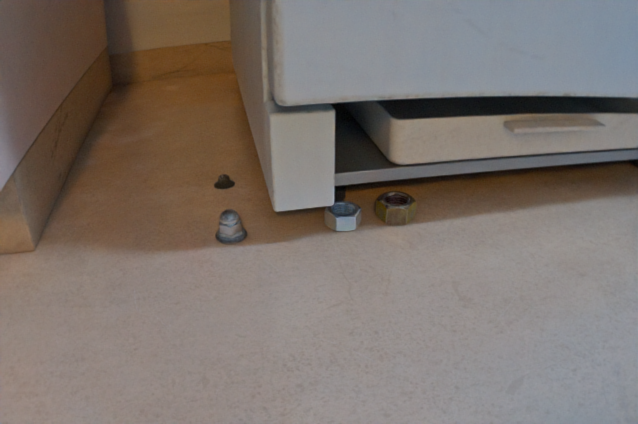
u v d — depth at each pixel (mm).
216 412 291
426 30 349
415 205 475
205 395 302
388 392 305
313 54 342
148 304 376
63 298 378
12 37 391
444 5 342
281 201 418
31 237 428
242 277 406
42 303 371
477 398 296
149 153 619
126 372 315
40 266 414
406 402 297
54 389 296
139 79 907
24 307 365
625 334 334
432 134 456
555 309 364
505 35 362
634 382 292
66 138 573
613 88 405
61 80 557
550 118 474
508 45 366
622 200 513
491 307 371
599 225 468
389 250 438
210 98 802
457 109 601
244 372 320
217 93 824
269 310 373
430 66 363
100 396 295
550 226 468
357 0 329
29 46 439
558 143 491
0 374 301
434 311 369
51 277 401
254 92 483
